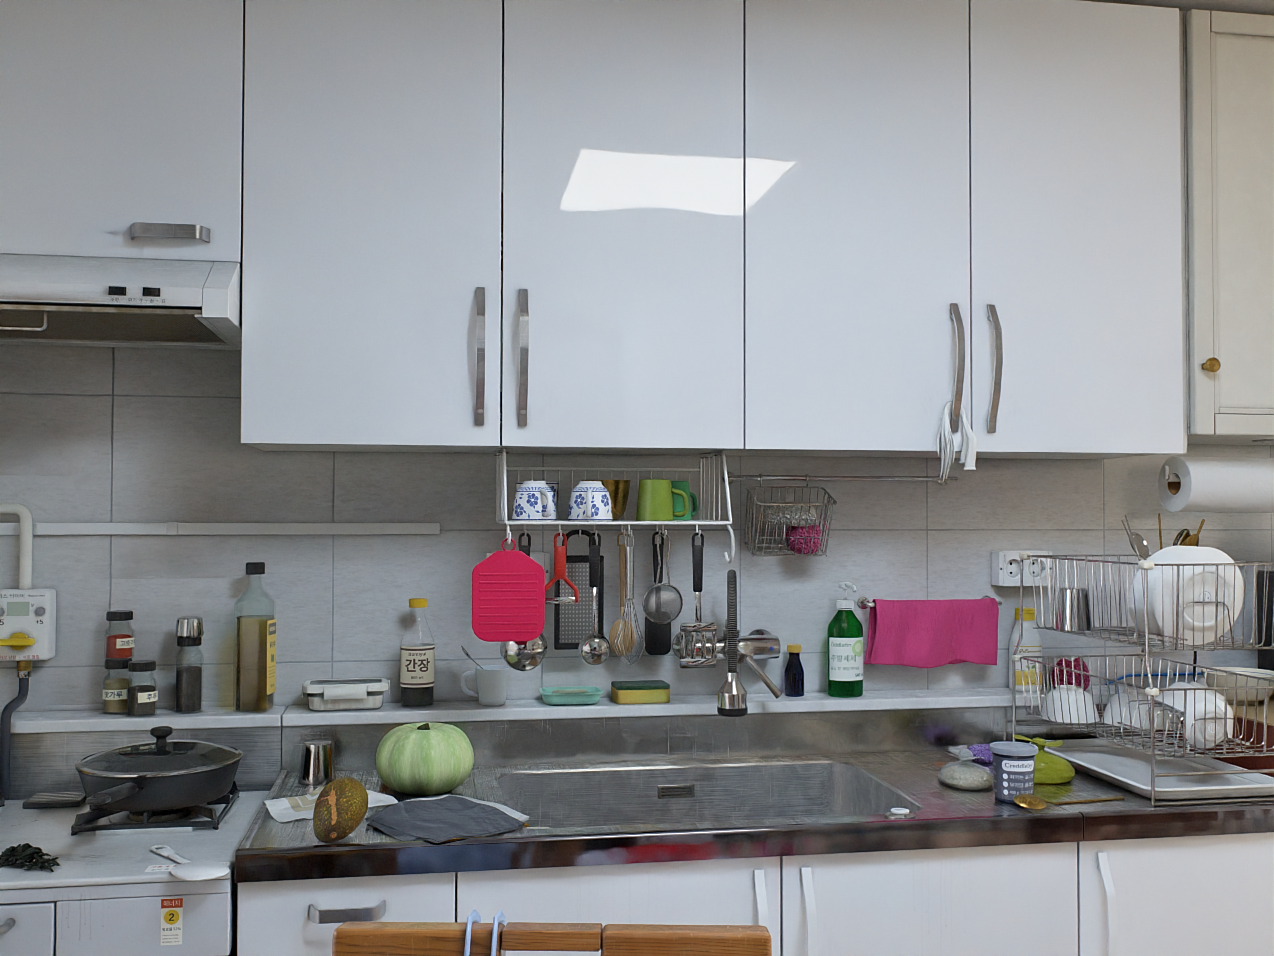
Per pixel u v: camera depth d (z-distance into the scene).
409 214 2.023
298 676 2.255
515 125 2.058
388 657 2.285
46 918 1.589
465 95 2.044
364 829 1.770
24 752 2.076
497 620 2.032
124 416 2.214
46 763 2.082
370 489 2.287
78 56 1.939
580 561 2.290
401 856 1.668
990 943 1.830
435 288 2.028
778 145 2.138
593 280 2.074
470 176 2.042
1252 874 1.908
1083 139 2.240
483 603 2.028
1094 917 1.860
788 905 1.777
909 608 2.405
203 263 1.954
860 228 2.160
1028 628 2.433
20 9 1.926
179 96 1.964
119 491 2.209
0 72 1.918
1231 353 2.288
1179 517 2.576
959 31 2.202
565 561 2.157
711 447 2.103
